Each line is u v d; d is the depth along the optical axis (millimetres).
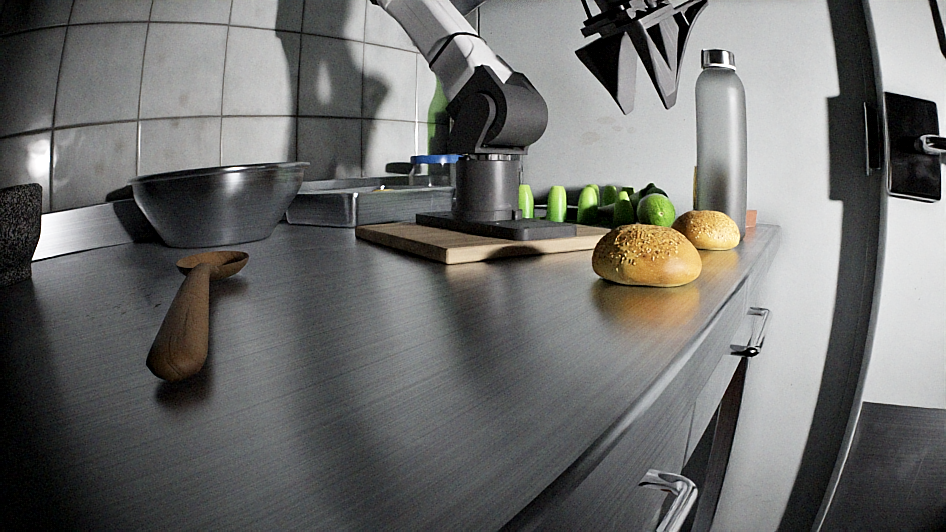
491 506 113
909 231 594
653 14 394
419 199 765
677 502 255
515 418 159
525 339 235
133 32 538
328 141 891
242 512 102
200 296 228
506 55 1040
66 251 499
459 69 504
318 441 140
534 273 381
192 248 521
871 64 632
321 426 149
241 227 530
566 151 1004
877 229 685
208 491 107
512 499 116
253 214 530
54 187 482
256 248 511
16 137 407
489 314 275
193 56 638
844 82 676
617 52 489
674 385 199
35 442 103
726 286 336
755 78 773
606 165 964
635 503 298
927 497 573
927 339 587
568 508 124
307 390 175
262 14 723
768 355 837
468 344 228
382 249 494
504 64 525
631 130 924
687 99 853
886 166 592
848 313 739
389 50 976
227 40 683
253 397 166
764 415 851
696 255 337
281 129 804
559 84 987
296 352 213
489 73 480
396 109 1018
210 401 159
